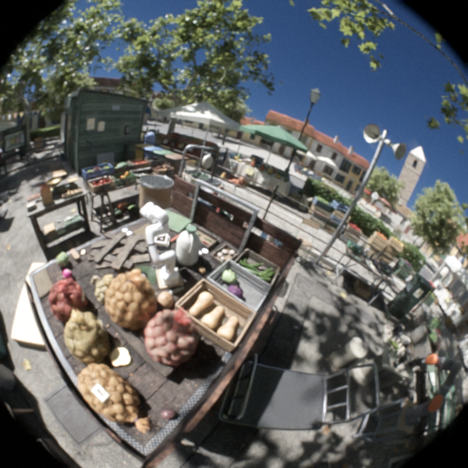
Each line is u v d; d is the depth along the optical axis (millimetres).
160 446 316
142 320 828
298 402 1052
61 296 653
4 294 765
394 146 1734
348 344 1607
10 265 1087
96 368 507
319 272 3355
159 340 652
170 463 462
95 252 1205
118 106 3701
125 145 4765
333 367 1649
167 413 513
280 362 1664
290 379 1266
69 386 410
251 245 1819
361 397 1208
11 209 1733
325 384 1175
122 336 779
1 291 744
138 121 4700
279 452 700
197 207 1996
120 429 349
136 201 3271
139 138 5152
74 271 1008
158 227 1087
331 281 3208
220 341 938
